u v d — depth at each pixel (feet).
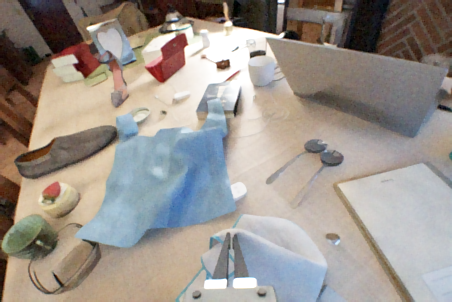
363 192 1.207
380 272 0.968
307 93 1.971
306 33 10.524
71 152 1.881
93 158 1.987
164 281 1.108
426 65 0.930
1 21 15.078
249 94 2.324
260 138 1.782
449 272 0.864
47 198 1.459
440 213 1.044
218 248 0.893
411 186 1.178
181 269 1.139
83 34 5.255
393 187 1.195
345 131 1.669
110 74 3.622
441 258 0.907
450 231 0.976
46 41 17.197
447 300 0.800
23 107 10.203
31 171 1.818
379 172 1.352
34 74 14.456
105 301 1.081
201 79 2.814
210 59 3.214
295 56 1.539
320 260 0.970
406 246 0.970
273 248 0.851
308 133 1.726
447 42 3.935
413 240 0.982
